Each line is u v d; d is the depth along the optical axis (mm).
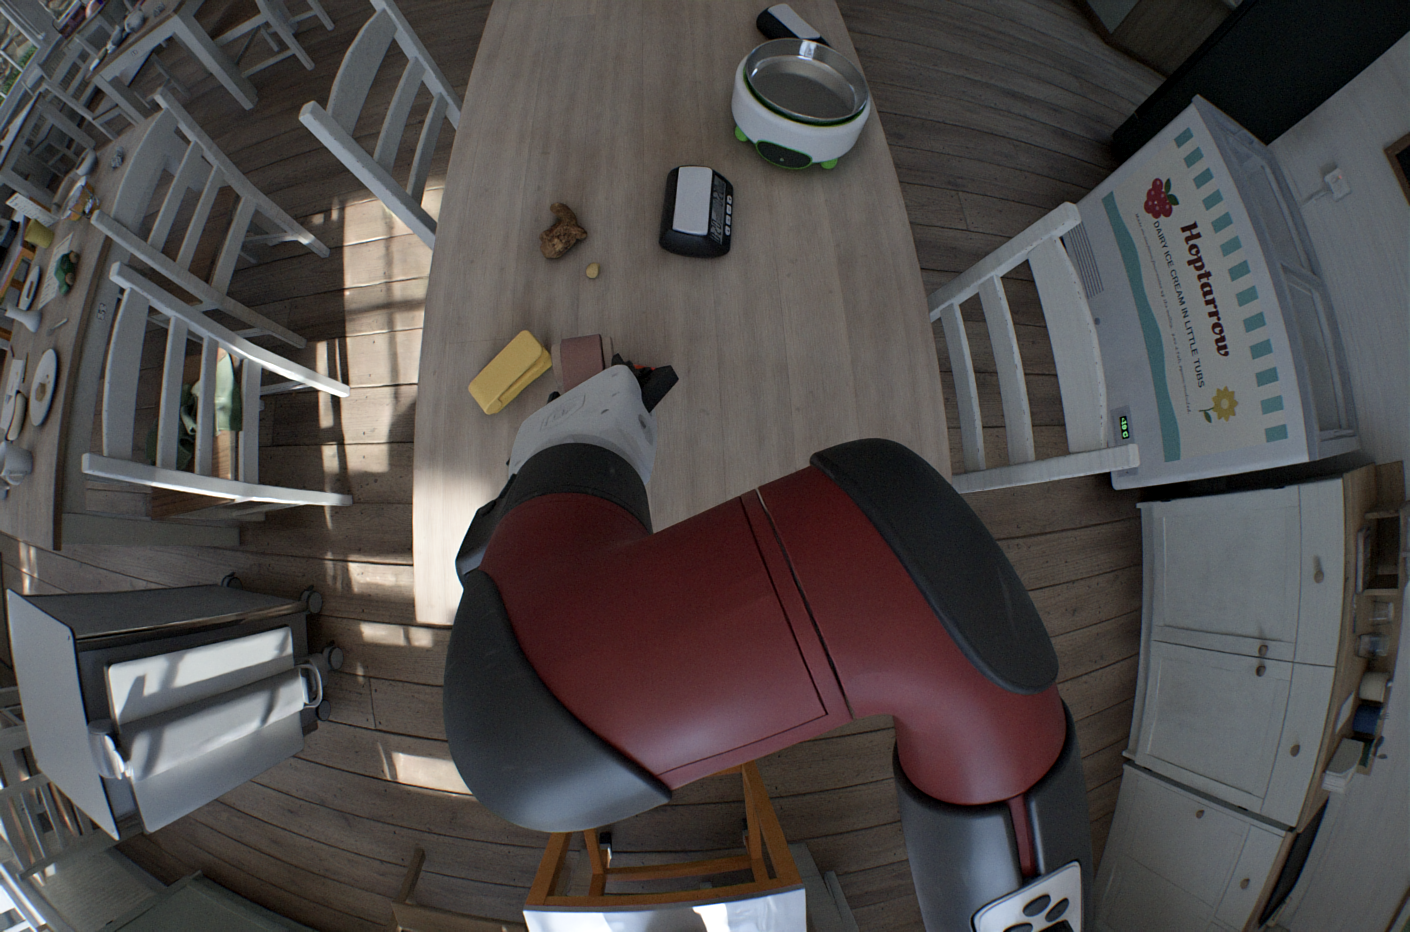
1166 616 1137
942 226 1502
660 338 620
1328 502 538
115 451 493
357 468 1326
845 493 137
